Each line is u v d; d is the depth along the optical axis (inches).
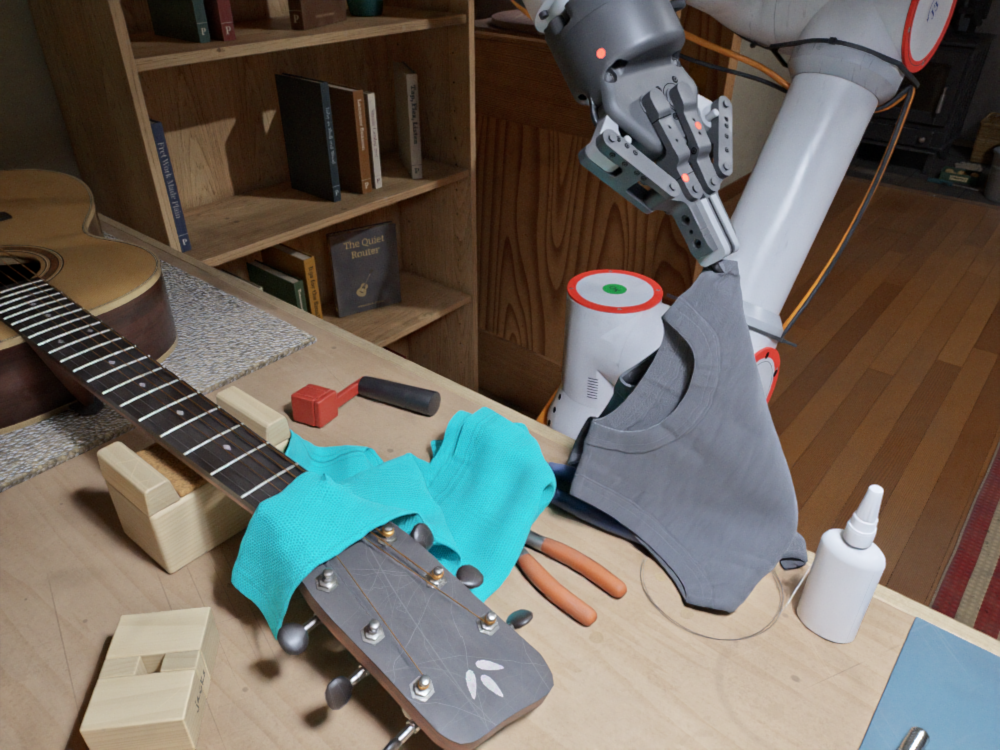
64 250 30.92
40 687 18.08
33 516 23.12
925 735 16.67
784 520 21.53
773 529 21.55
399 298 76.16
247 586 18.72
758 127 154.42
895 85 29.22
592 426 20.71
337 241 69.38
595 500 21.62
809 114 29.52
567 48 17.09
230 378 29.53
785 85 31.50
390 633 16.84
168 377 23.11
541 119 69.82
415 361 89.50
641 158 16.56
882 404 91.33
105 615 19.93
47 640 19.24
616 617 20.02
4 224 32.91
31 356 25.75
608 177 16.95
